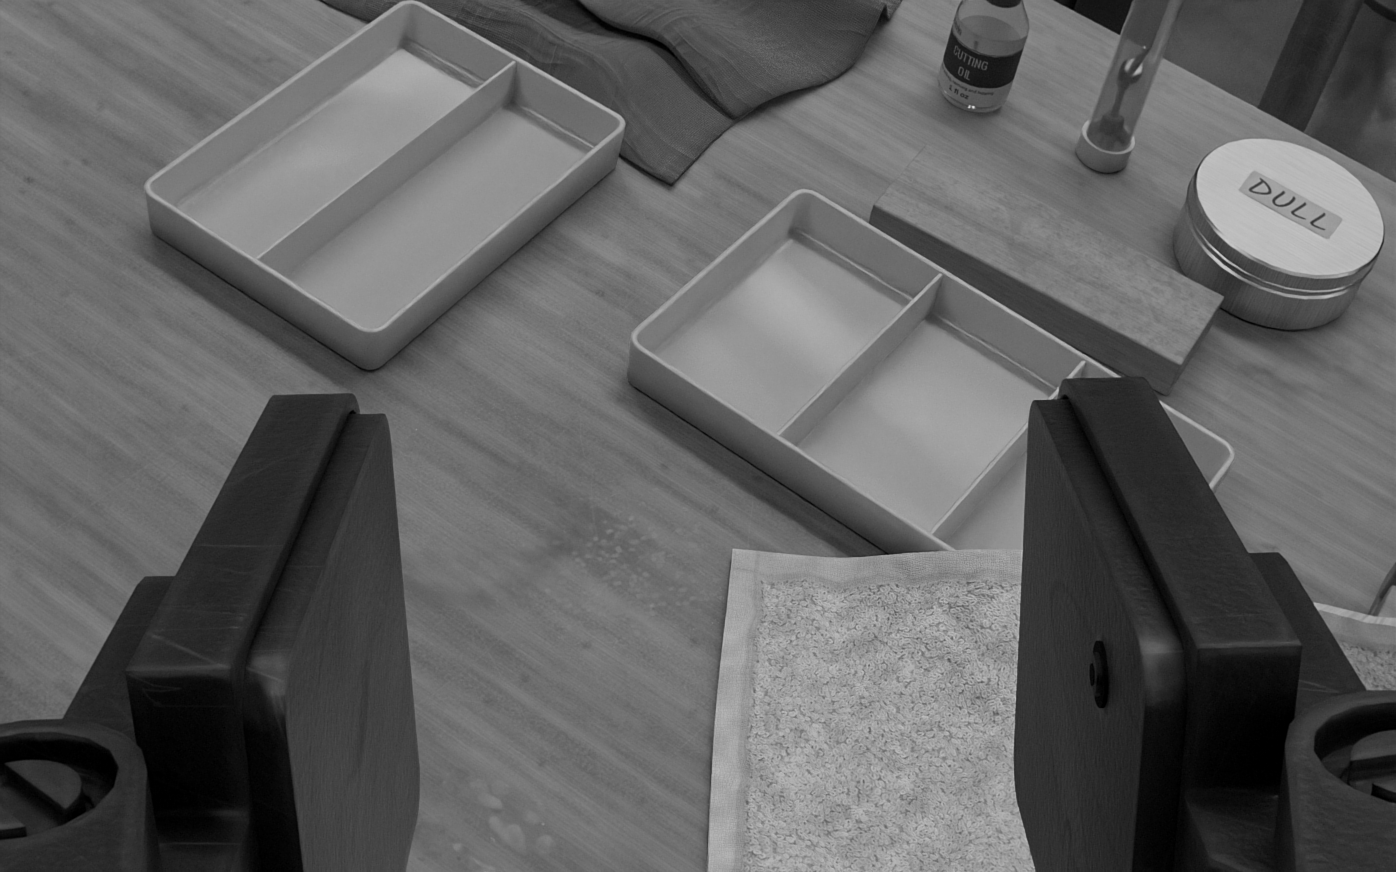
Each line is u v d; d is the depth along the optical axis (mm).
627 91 804
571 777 614
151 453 668
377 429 127
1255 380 767
